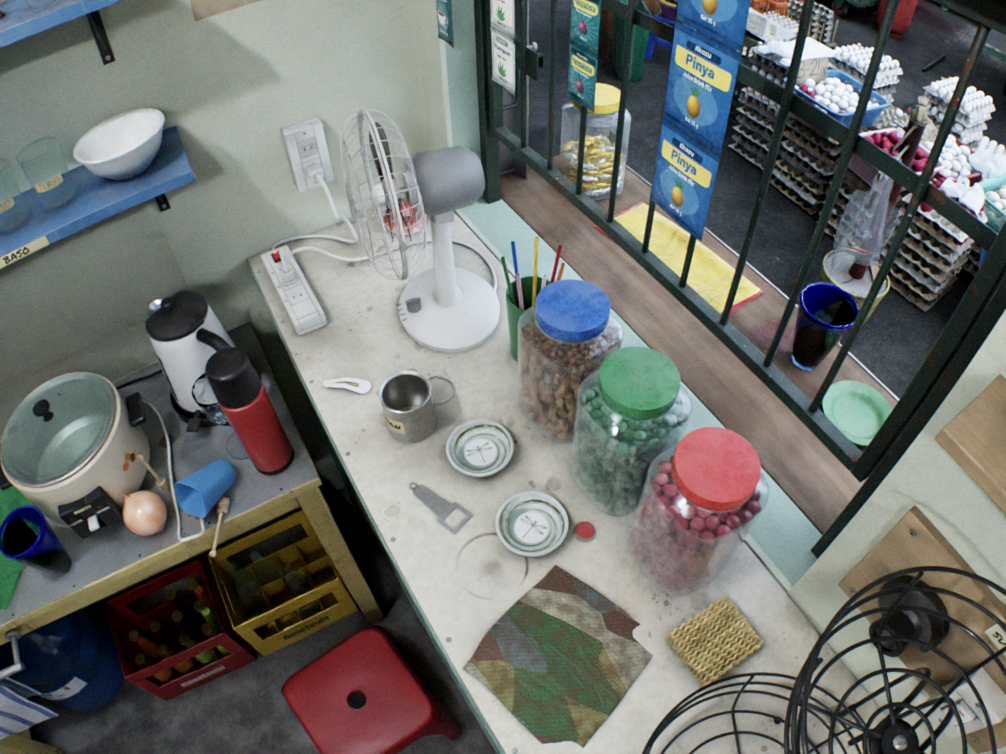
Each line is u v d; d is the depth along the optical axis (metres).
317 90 1.101
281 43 1.004
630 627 0.791
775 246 2.664
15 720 1.008
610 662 0.760
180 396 1.151
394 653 1.418
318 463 1.836
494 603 0.817
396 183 0.908
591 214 1.017
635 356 0.787
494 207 1.333
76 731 1.465
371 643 1.431
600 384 0.764
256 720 1.529
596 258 1.227
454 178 0.903
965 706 0.511
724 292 1.160
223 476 1.068
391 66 1.143
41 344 1.117
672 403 0.753
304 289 1.145
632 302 1.151
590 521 0.888
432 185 0.896
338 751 1.272
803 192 2.791
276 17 0.966
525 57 1.000
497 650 0.760
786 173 2.888
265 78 1.033
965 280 2.544
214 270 1.243
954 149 2.421
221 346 1.056
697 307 0.876
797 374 1.042
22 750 1.258
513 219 1.306
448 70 1.102
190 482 1.016
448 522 0.891
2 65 0.765
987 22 0.375
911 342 2.311
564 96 3.505
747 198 2.882
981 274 0.475
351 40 1.066
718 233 2.717
